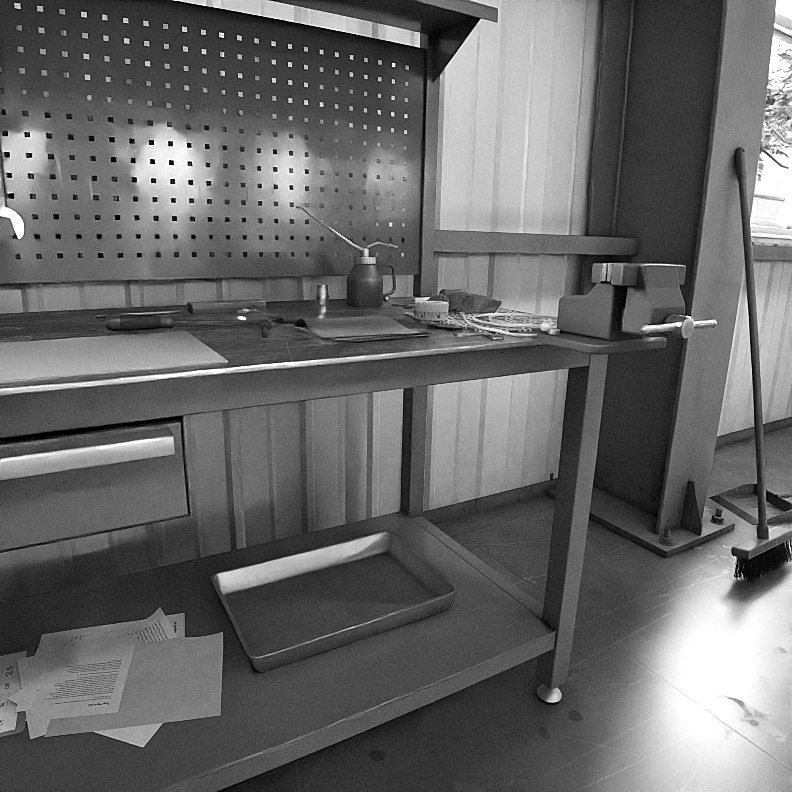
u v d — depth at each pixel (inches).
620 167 80.83
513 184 75.22
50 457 23.90
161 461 27.63
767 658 54.33
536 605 50.56
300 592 51.35
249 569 51.80
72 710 37.12
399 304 53.11
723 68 62.23
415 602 50.29
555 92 74.55
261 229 52.12
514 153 74.18
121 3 42.59
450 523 81.32
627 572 69.53
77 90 42.60
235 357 29.10
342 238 50.64
